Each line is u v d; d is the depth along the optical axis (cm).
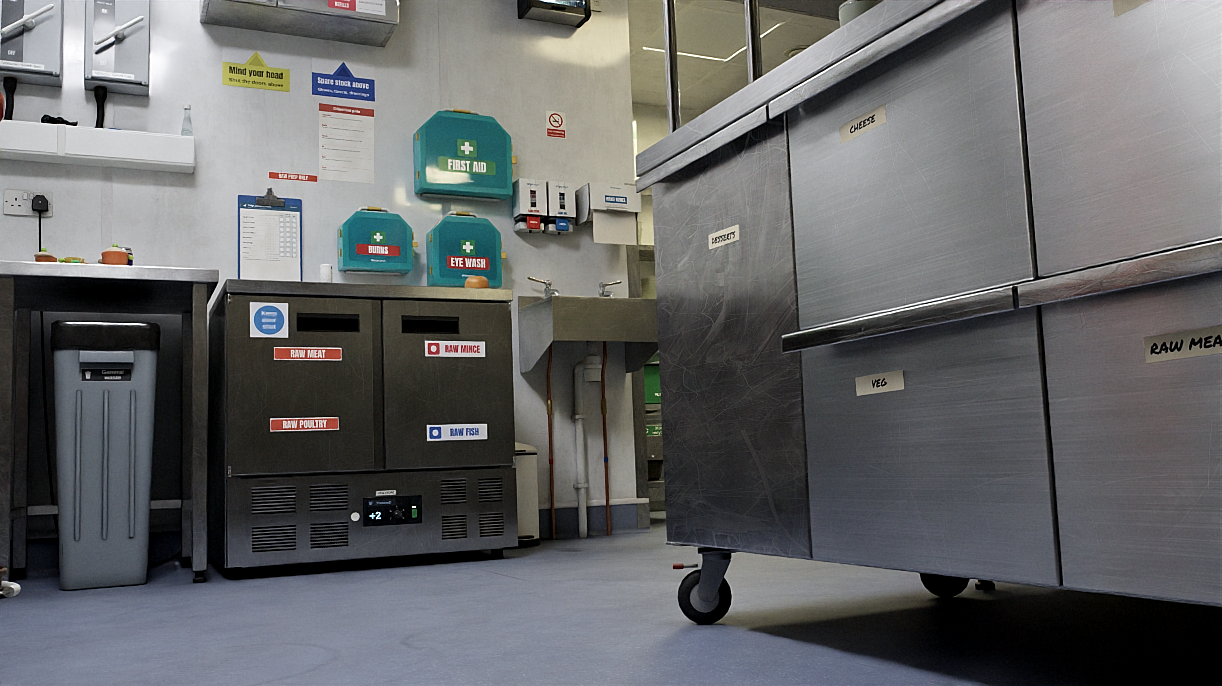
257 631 202.4
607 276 441.9
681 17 547.4
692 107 688.4
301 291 315.8
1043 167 117.2
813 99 156.4
